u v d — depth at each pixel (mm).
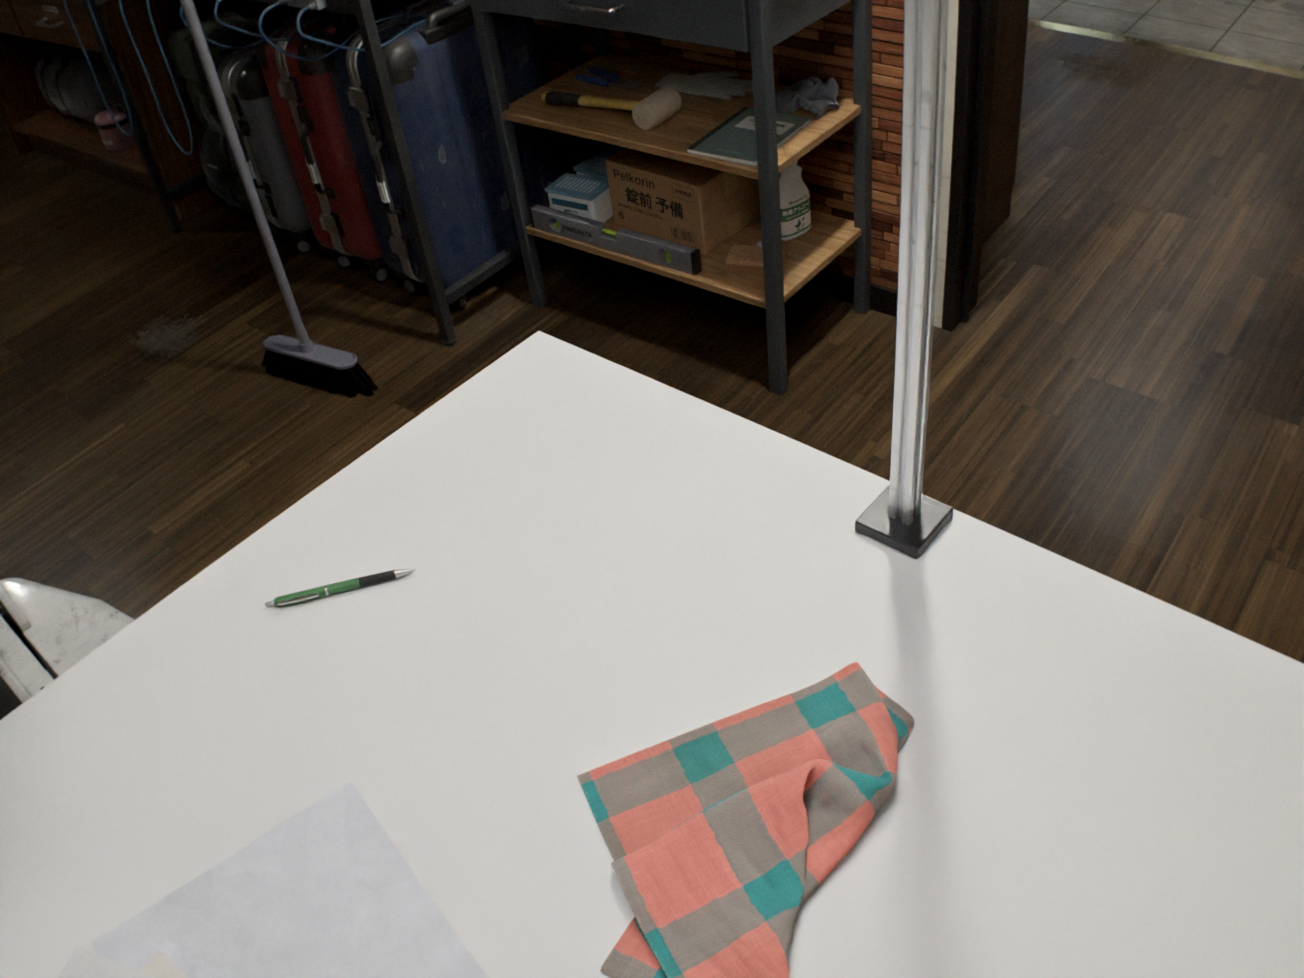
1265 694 737
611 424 1051
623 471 998
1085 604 820
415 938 677
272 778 784
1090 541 1851
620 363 2396
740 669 815
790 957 644
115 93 3552
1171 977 600
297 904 703
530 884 701
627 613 869
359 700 832
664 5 1831
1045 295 2416
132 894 719
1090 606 818
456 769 775
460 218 2477
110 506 2229
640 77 2337
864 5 1972
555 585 901
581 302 2600
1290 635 1645
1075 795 700
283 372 2494
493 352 2484
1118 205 2682
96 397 2550
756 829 698
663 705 798
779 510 937
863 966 633
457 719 809
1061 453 2025
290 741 808
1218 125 2972
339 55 2275
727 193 2252
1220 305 2320
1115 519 1882
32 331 2840
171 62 2886
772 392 2257
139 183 3436
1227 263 2440
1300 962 592
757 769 737
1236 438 1998
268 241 2244
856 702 766
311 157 2520
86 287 2987
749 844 694
